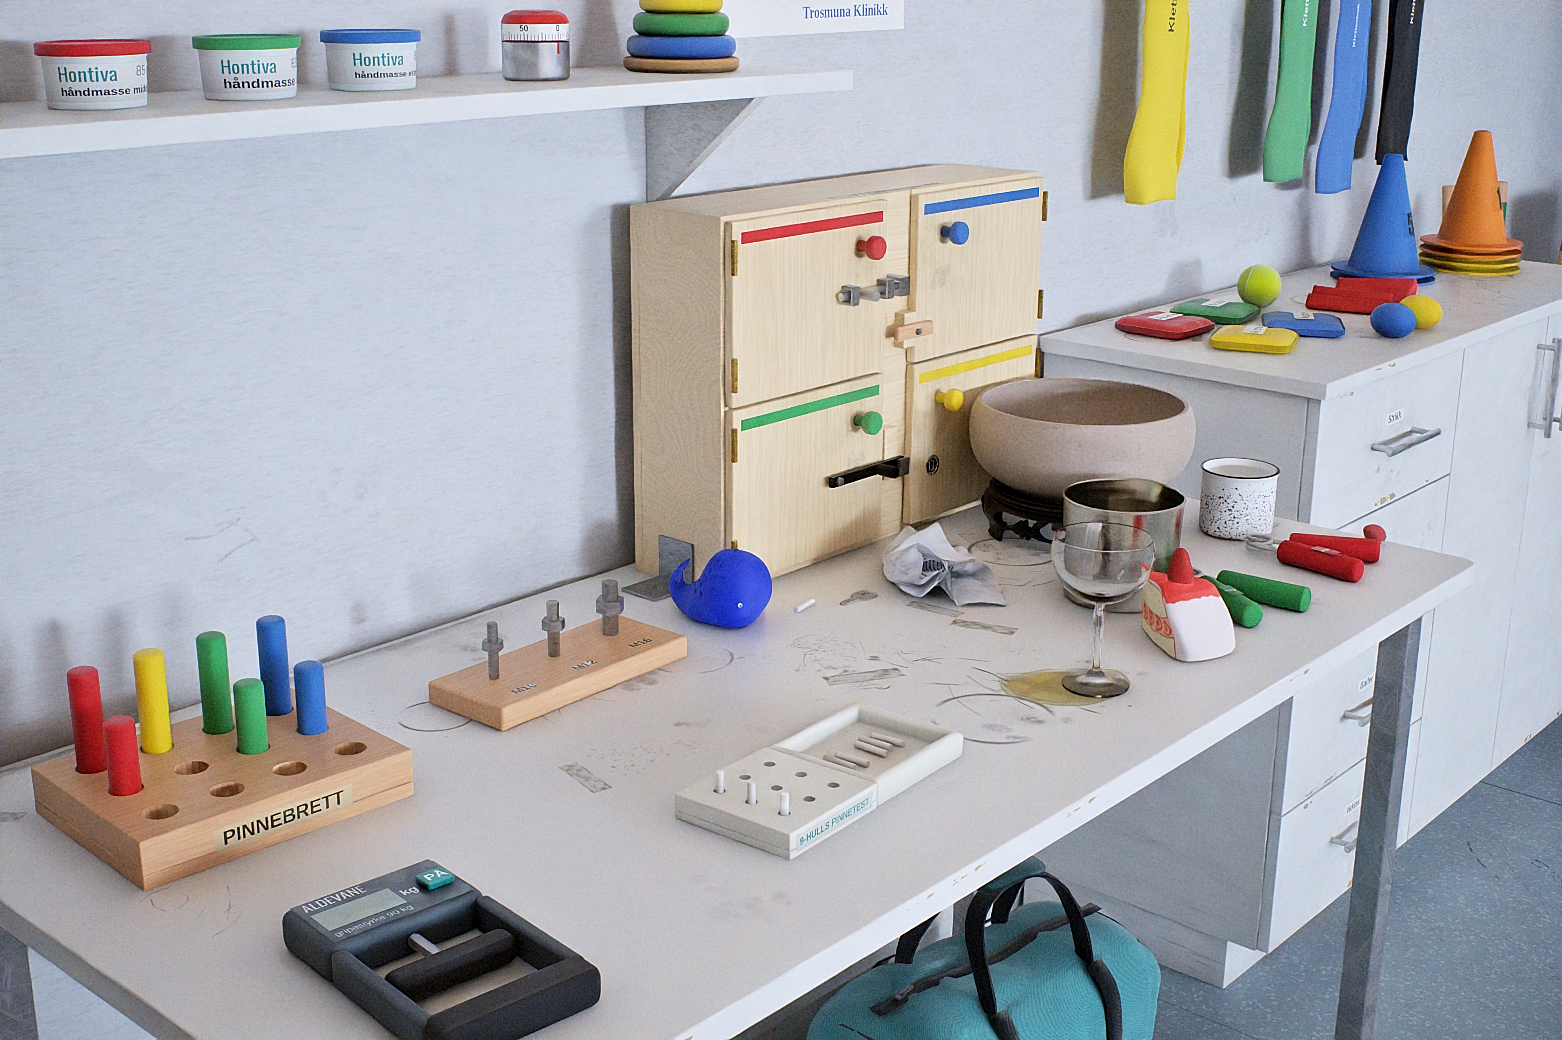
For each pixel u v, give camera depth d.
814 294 1.956
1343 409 2.400
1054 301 2.628
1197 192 2.872
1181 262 2.877
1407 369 2.504
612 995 1.210
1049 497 2.092
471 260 1.827
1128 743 1.603
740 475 1.925
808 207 1.941
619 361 2.007
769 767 1.499
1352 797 2.694
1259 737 2.508
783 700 1.690
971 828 1.446
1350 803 2.691
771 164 2.127
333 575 1.776
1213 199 2.914
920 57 2.292
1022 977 2.229
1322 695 2.534
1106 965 2.271
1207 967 2.651
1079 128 2.589
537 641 1.830
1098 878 2.743
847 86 1.862
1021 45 2.447
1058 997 2.221
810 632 1.859
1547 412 2.919
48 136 1.249
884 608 1.929
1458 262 3.140
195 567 1.659
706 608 1.852
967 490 2.244
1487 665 3.029
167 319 1.589
